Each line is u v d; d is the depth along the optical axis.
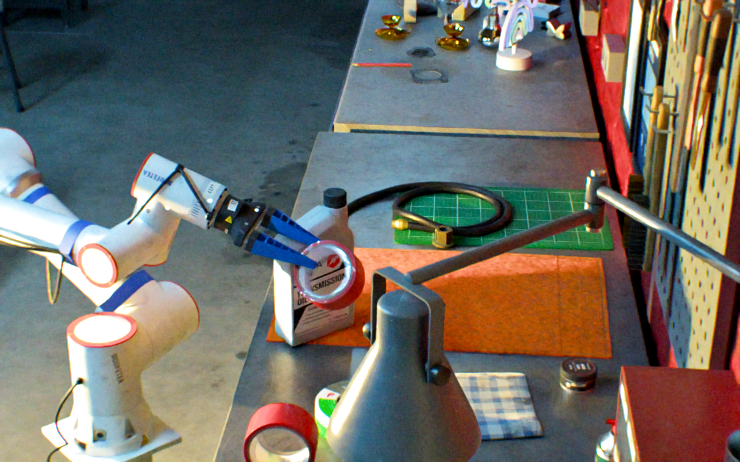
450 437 1.331
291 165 5.347
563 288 2.495
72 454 2.246
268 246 2.109
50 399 3.756
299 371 2.221
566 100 3.467
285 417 1.905
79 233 2.128
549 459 1.998
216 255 4.601
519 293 2.475
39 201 2.352
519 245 1.391
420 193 2.877
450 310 2.412
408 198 2.855
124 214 4.902
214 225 2.147
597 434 2.061
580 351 2.284
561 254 2.635
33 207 2.190
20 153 2.396
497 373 2.211
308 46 6.799
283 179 5.215
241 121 5.801
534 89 3.543
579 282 2.518
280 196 5.064
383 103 3.429
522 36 3.710
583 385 2.162
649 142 2.076
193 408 3.722
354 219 2.775
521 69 3.684
